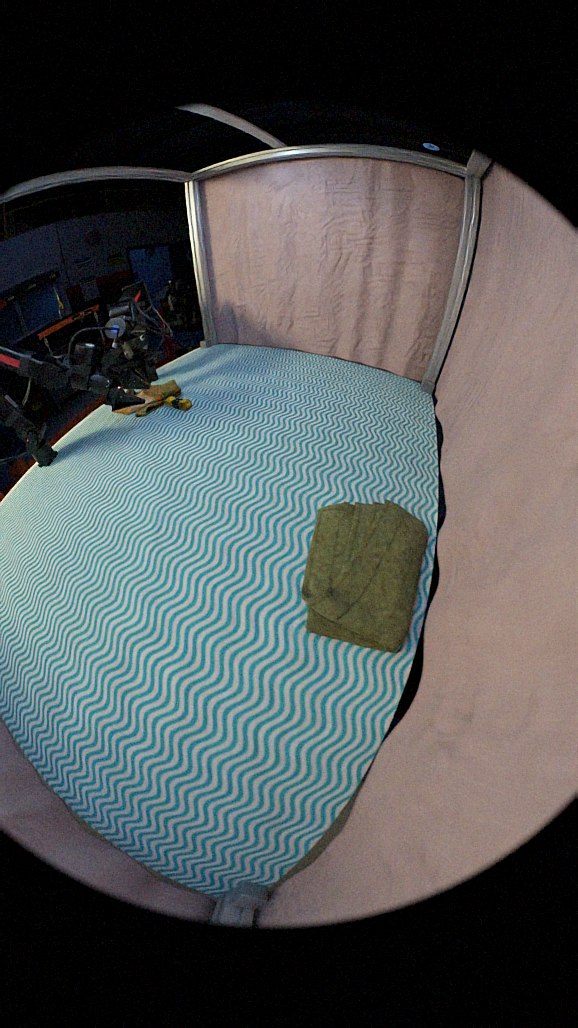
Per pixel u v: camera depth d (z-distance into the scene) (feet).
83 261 5.076
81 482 1.408
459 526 0.891
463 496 1.011
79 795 0.326
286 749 0.604
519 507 0.524
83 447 1.665
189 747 0.596
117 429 1.768
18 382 6.008
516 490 0.545
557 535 0.311
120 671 0.755
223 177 0.868
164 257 9.915
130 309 1.446
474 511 0.792
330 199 0.962
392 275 1.465
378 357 2.303
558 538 0.304
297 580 1.005
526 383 0.527
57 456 1.637
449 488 1.213
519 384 0.576
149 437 1.649
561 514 0.316
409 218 0.853
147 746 0.576
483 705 0.342
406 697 2.032
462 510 0.915
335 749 0.591
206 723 0.662
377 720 0.643
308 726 0.656
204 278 2.142
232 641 0.859
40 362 1.002
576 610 0.196
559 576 0.271
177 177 0.709
